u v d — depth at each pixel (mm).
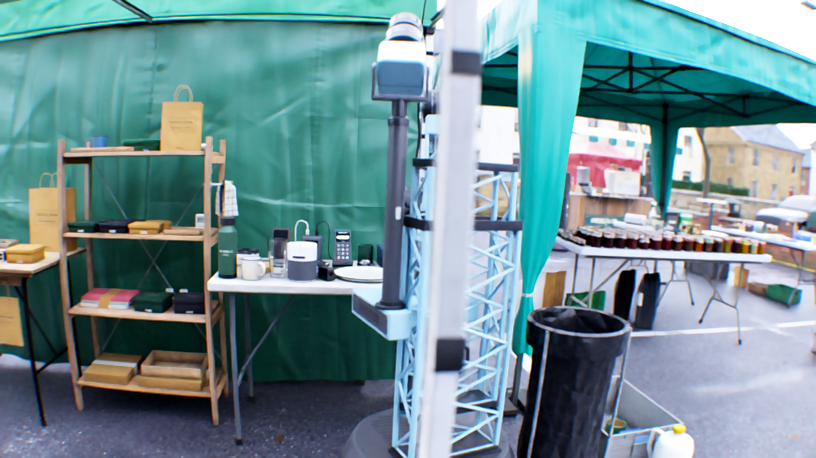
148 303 2187
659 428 1891
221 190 2328
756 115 4159
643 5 2404
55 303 2511
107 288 2351
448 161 584
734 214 10761
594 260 3581
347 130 2615
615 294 4327
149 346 2632
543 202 2480
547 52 2367
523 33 2515
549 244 2514
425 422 599
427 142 1653
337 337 2762
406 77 1406
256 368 2733
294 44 2518
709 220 9360
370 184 2670
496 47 2982
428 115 1658
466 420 1853
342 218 2672
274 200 2607
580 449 1618
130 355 2446
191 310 2232
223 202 2349
